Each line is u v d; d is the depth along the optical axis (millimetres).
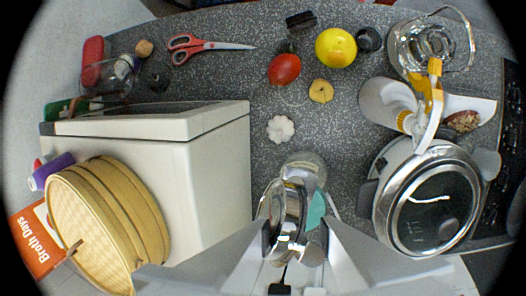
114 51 550
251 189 560
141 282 54
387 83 330
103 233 213
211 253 90
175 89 536
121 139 296
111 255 219
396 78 422
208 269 72
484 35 324
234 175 428
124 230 228
